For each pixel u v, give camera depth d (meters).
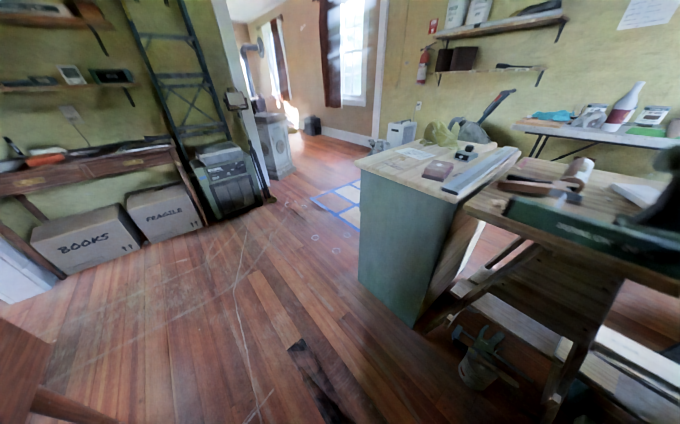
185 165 1.884
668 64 1.371
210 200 1.749
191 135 1.788
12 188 1.085
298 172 2.822
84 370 0.929
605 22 1.491
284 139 2.589
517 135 2.096
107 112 1.460
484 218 0.532
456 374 0.871
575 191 0.547
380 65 2.948
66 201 1.514
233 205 1.879
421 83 2.539
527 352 0.930
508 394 0.812
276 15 4.418
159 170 1.780
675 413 0.554
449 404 0.793
